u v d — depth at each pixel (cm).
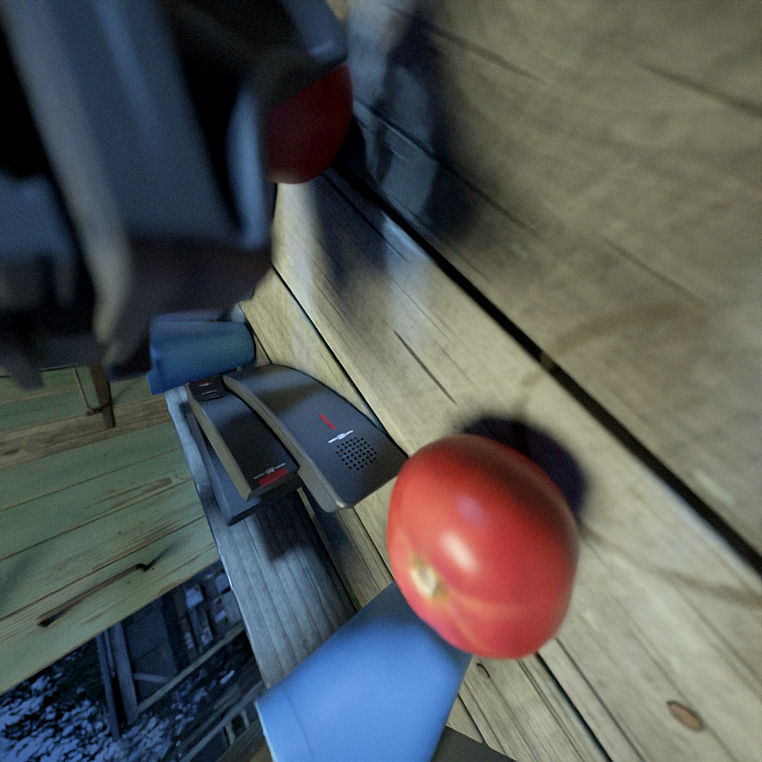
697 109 5.8
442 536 6.8
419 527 7.4
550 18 7.1
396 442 16.2
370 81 11.5
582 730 11.7
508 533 6.4
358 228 14.2
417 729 10.7
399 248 12.5
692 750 8.8
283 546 28.4
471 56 8.6
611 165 6.9
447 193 10.2
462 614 7.0
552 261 8.3
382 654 11.8
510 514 6.6
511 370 10.1
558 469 9.7
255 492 13.9
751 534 6.7
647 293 7.0
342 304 16.8
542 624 6.4
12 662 52.2
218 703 492.7
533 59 7.5
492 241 9.5
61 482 74.9
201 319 34.0
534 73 7.6
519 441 10.5
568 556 6.7
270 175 12.1
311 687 10.7
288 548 28.5
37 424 83.7
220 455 17.6
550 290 8.6
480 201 9.4
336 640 12.7
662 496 7.8
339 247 15.7
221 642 416.3
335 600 27.4
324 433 15.8
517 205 8.7
